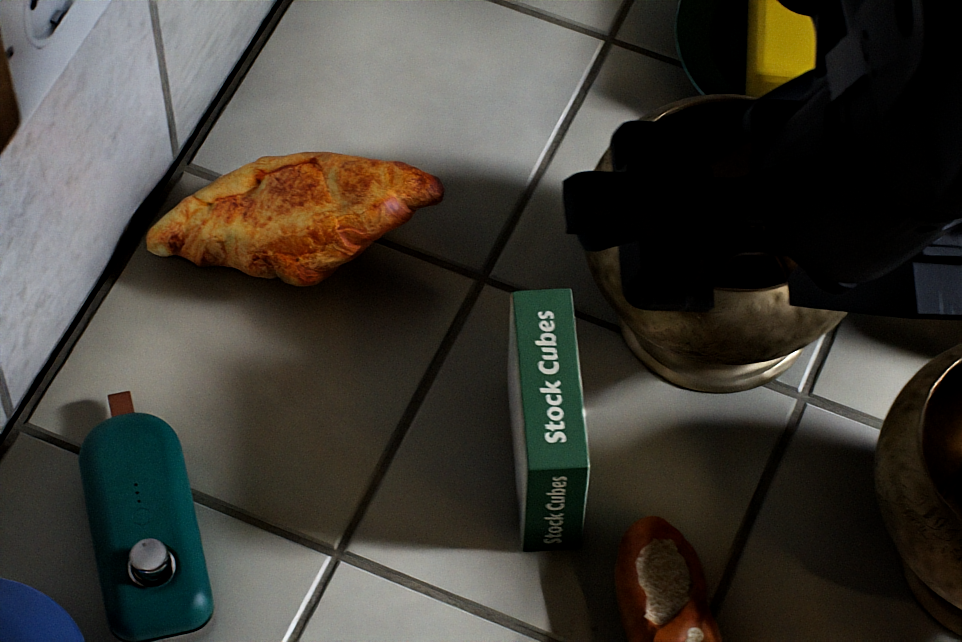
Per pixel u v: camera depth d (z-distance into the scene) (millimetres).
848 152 674
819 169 680
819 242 713
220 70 1128
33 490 1022
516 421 1002
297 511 1019
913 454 934
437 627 990
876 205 680
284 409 1046
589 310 1077
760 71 1099
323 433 1040
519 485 1003
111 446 1002
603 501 1024
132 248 1093
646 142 753
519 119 1135
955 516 918
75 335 1067
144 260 1088
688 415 1047
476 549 1010
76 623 989
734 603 998
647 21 1169
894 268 735
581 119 1136
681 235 732
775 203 721
